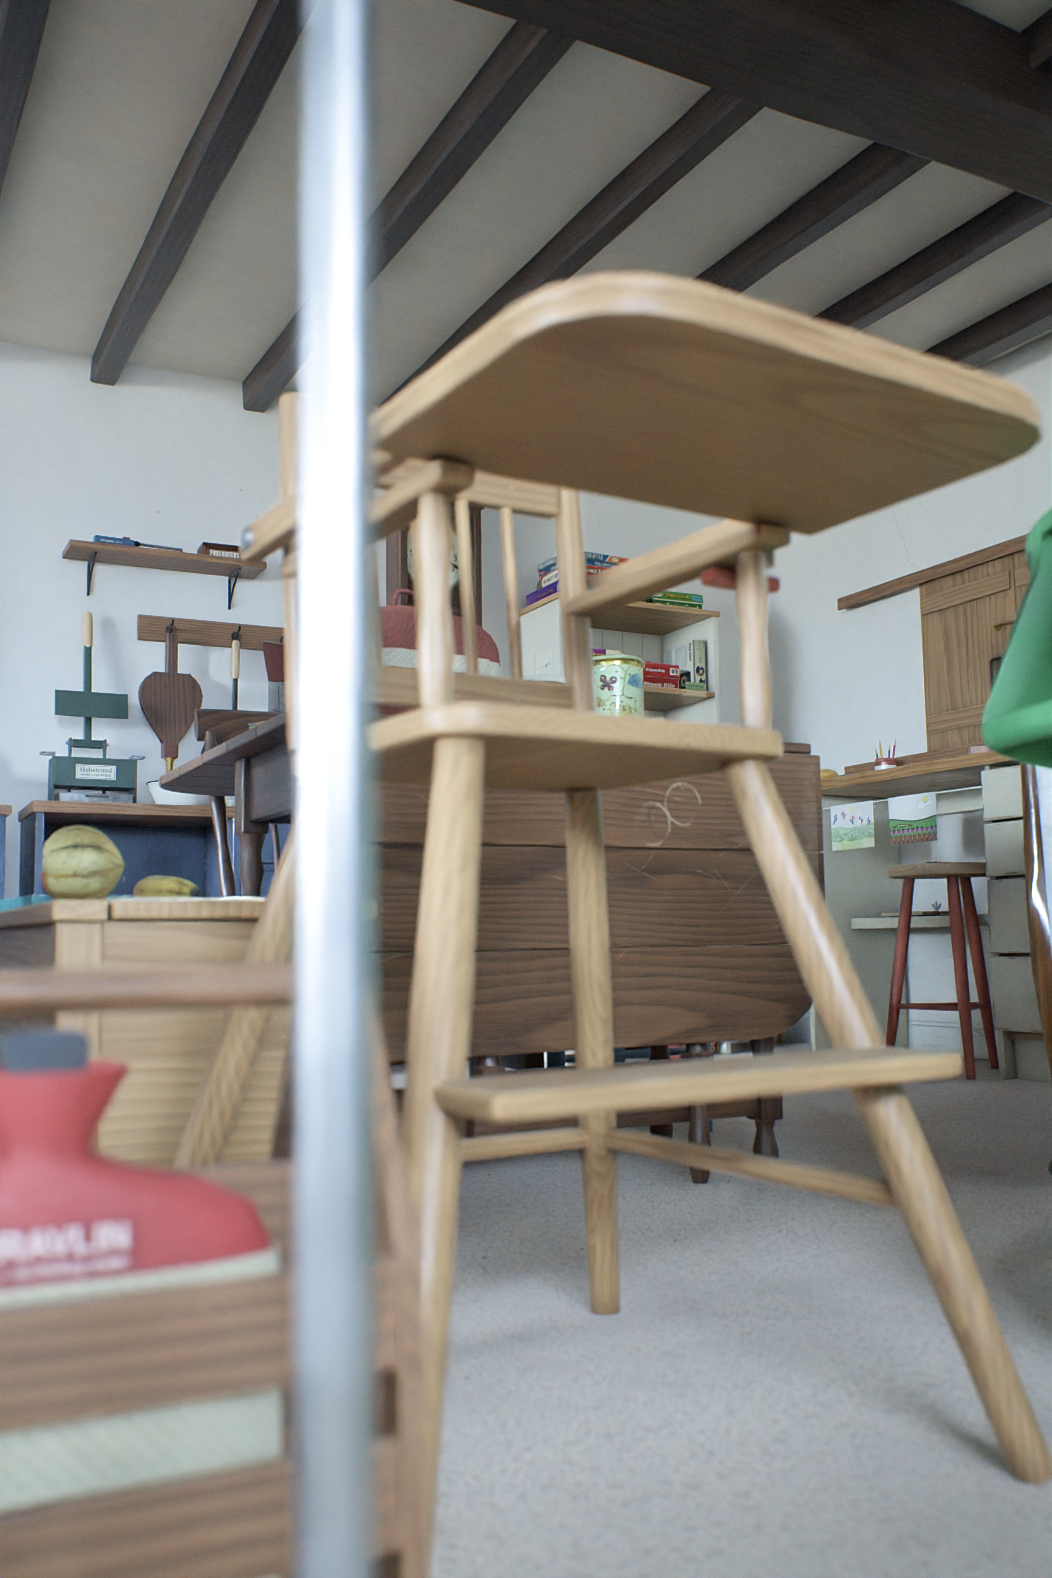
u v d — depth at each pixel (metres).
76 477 4.133
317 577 0.336
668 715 5.000
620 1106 0.817
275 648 4.315
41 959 1.504
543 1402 1.173
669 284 0.741
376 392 4.517
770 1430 1.095
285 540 1.143
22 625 4.014
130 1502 0.511
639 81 2.878
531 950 2.046
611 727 0.989
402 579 4.467
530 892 2.053
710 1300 1.495
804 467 0.983
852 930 4.471
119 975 0.617
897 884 4.584
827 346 0.798
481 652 2.125
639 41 2.426
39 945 1.522
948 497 4.487
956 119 2.671
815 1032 4.356
